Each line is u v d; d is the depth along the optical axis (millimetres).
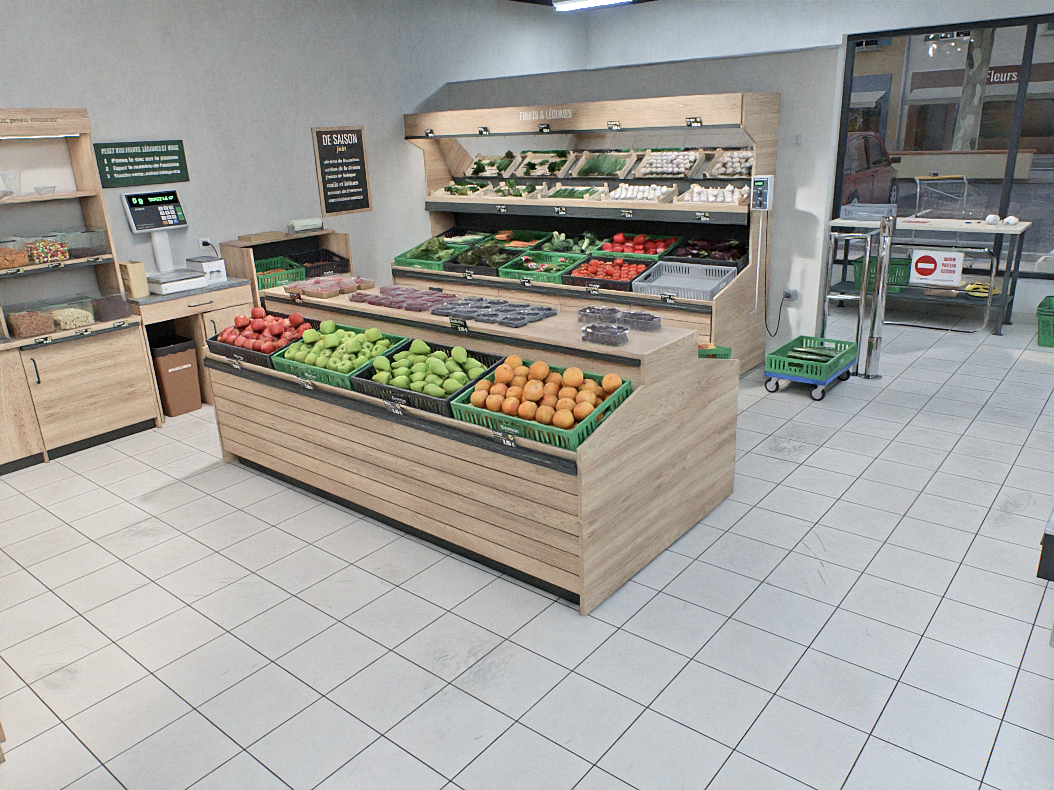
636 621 2950
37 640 2996
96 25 4867
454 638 2898
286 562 3466
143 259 5345
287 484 4243
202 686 2703
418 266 6836
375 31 6475
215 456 4661
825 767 2254
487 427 3040
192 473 4437
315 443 3850
